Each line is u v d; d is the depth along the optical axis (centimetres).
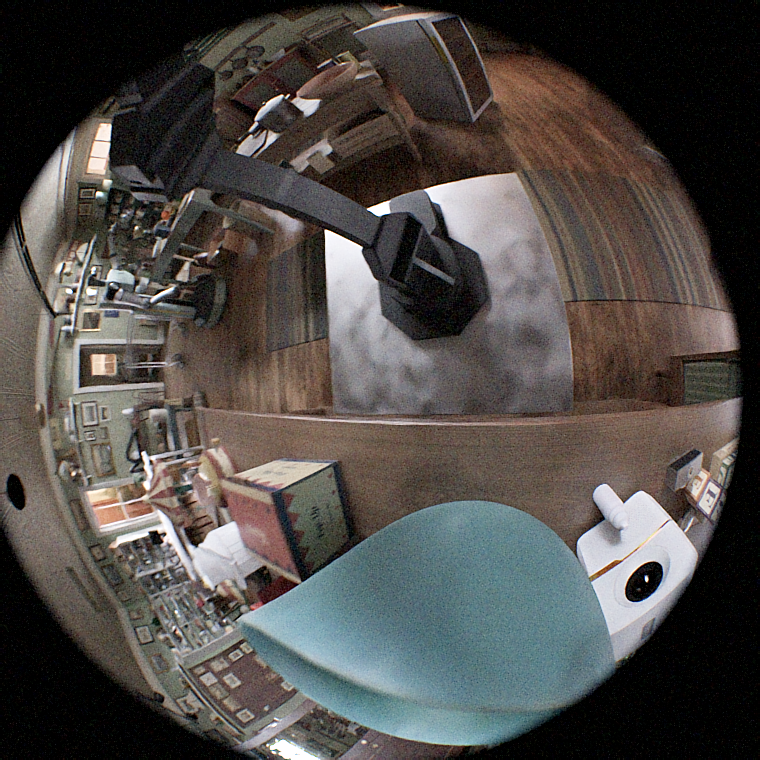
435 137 79.7
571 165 42.7
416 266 27.3
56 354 155.7
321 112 51.7
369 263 25.8
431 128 79.1
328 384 130.1
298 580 21.5
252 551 27.0
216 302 180.0
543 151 49.0
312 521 26.0
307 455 36.5
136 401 322.1
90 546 150.1
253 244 170.5
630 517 9.2
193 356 252.3
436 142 80.4
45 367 132.2
